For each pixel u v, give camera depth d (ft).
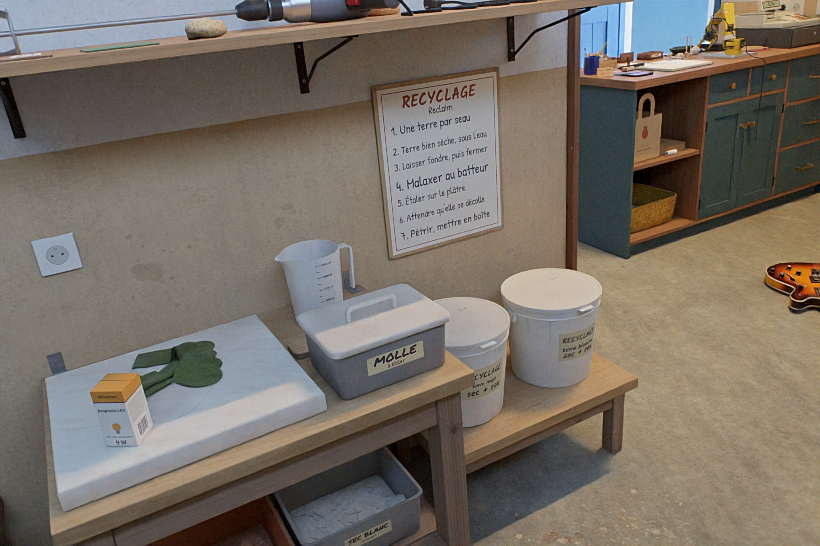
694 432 6.929
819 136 12.819
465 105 6.087
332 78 5.434
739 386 7.608
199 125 5.041
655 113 10.958
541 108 6.561
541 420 5.897
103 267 5.020
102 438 3.988
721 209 12.045
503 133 6.431
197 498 3.980
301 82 5.303
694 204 11.694
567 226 7.226
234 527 5.345
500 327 5.708
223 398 4.285
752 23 12.417
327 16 4.634
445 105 5.985
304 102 5.382
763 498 6.000
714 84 10.940
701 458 6.556
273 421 4.121
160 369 4.705
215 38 3.850
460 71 5.992
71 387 4.577
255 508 5.394
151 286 5.239
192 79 4.917
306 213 5.689
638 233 11.482
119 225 4.983
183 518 3.976
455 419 4.781
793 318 8.925
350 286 5.695
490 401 5.853
